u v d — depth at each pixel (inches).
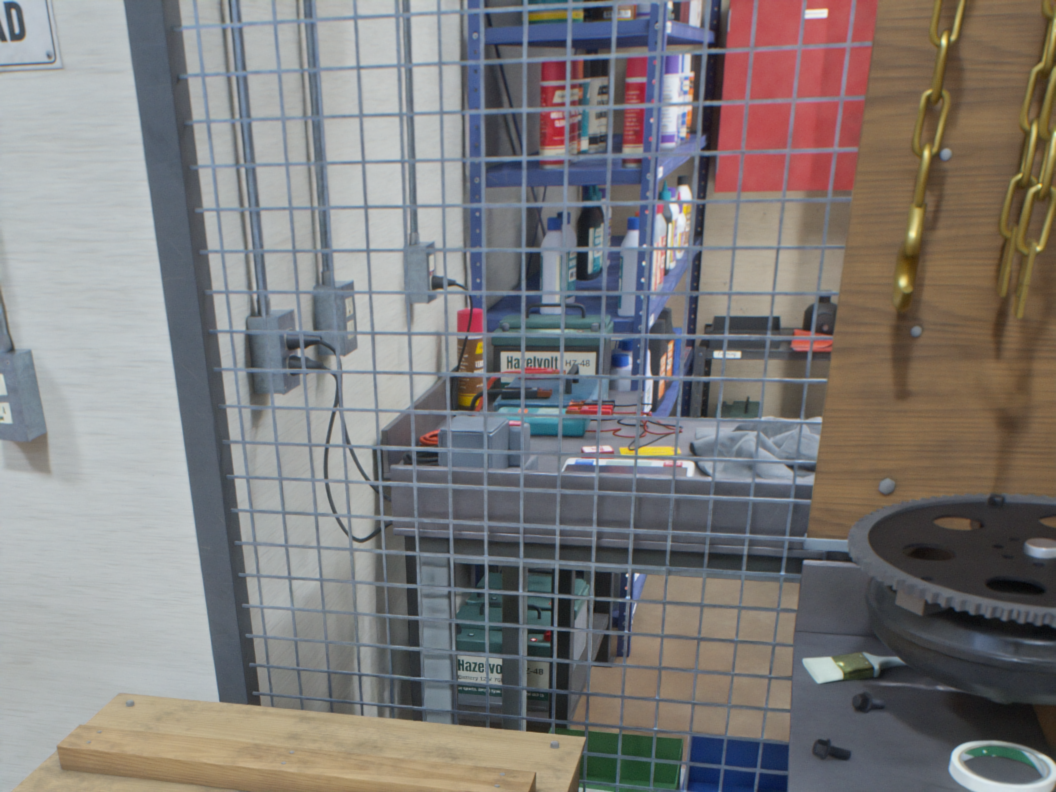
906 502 51.26
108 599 73.96
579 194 179.03
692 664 134.46
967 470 53.56
